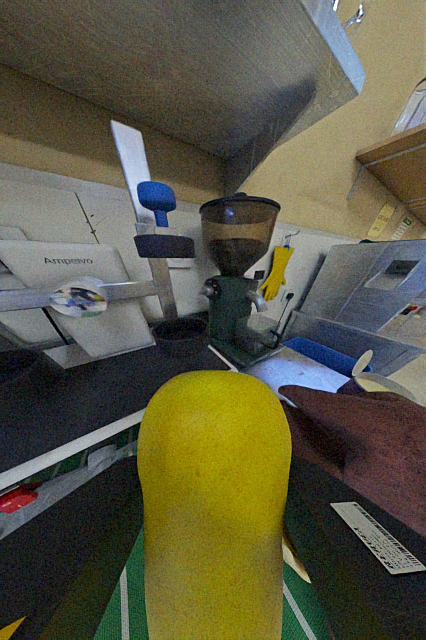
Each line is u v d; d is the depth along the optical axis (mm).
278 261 570
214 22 136
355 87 187
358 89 190
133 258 335
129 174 142
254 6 127
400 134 433
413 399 225
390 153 496
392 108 482
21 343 180
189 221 351
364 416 151
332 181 527
